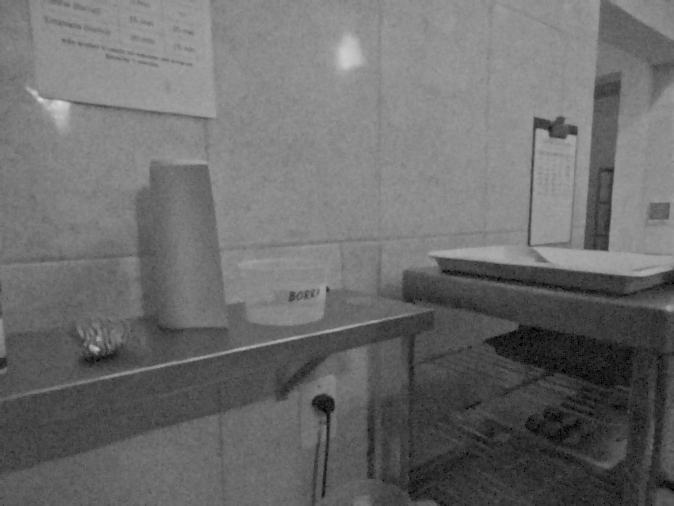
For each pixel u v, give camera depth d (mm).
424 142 870
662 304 440
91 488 572
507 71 1006
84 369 385
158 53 564
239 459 697
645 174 1890
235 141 639
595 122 5093
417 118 852
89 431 563
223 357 429
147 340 471
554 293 518
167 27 568
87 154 531
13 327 505
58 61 502
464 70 918
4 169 485
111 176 548
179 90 582
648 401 447
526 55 1043
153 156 575
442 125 896
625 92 1881
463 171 950
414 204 871
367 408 853
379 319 551
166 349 439
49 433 537
